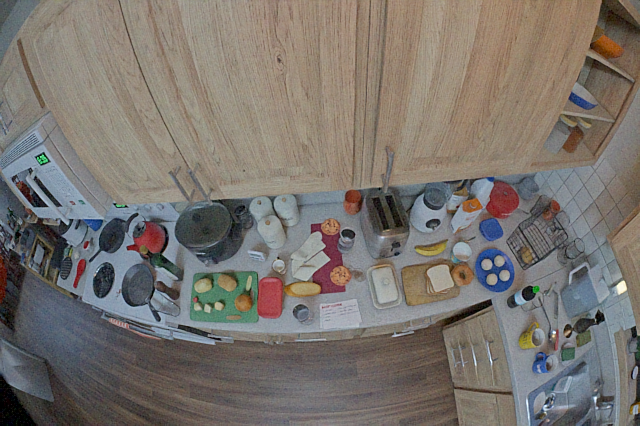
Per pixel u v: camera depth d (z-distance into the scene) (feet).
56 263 3.703
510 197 3.697
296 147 1.792
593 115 1.925
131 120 1.363
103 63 0.968
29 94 0.738
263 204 3.486
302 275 3.171
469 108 1.646
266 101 1.471
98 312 4.453
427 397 3.916
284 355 4.725
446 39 1.240
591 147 2.575
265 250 3.473
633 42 1.178
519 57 1.305
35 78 0.727
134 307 2.600
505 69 1.387
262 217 3.476
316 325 2.766
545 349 2.144
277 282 2.950
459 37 1.227
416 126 1.757
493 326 2.848
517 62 1.337
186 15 0.953
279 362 4.596
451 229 3.648
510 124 1.785
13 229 2.761
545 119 1.747
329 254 3.434
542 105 1.656
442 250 3.339
